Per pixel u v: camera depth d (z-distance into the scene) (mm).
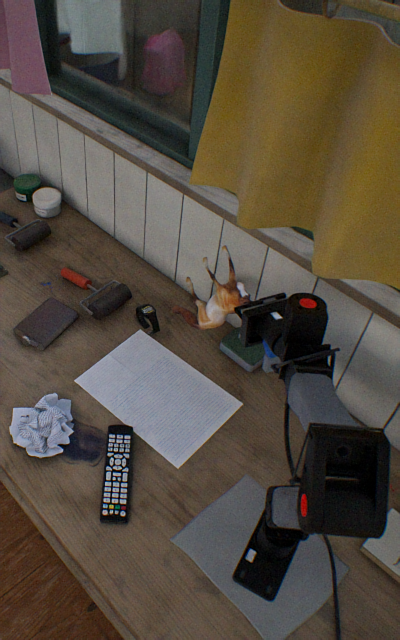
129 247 1518
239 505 1017
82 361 1257
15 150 1771
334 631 866
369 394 1078
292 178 899
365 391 1083
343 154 793
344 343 1066
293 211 952
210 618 888
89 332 1315
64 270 1425
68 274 1412
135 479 1059
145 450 1101
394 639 853
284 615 885
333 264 861
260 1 789
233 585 921
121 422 1146
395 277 856
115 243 1533
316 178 893
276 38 762
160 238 1382
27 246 1499
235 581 922
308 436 656
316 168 880
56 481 1061
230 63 877
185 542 973
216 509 1013
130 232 1477
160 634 874
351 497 622
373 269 863
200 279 1335
